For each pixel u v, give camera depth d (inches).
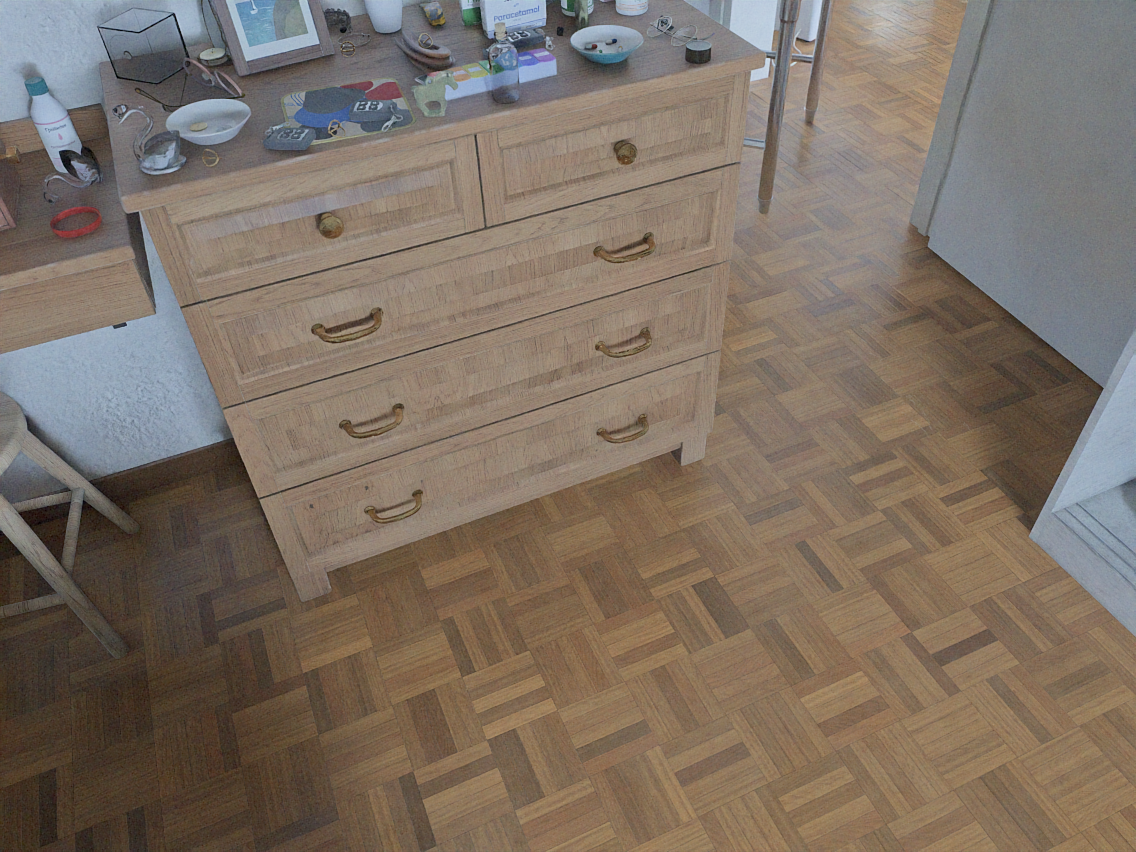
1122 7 70.56
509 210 53.00
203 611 68.34
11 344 49.95
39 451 63.74
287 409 55.60
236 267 48.43
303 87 51.46
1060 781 56.84
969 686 61.70
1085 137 76.80
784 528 72.14
